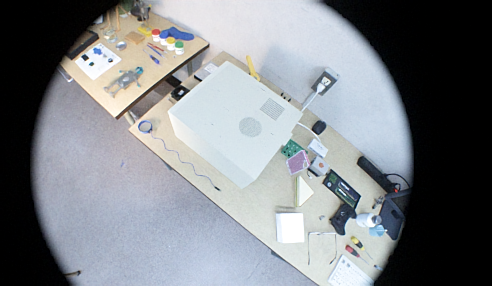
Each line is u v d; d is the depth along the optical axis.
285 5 0.592
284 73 0.862
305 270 0.678
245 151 0.588
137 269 1.227
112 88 0.834
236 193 0.745
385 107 0.628
